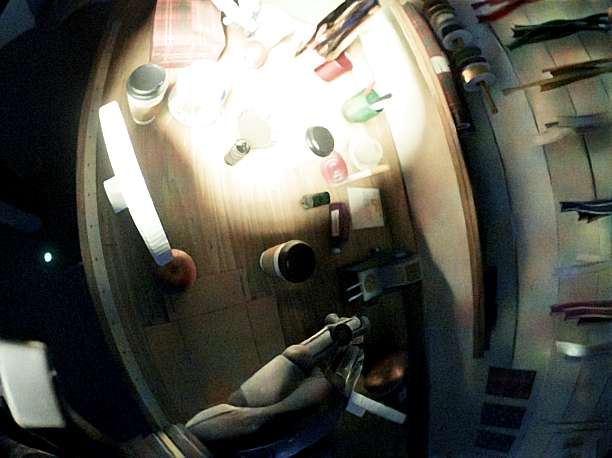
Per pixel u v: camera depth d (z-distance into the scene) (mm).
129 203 157
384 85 636
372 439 572
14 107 340
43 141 566
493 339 493
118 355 247
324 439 464
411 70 559
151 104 259
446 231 592
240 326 390
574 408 262
